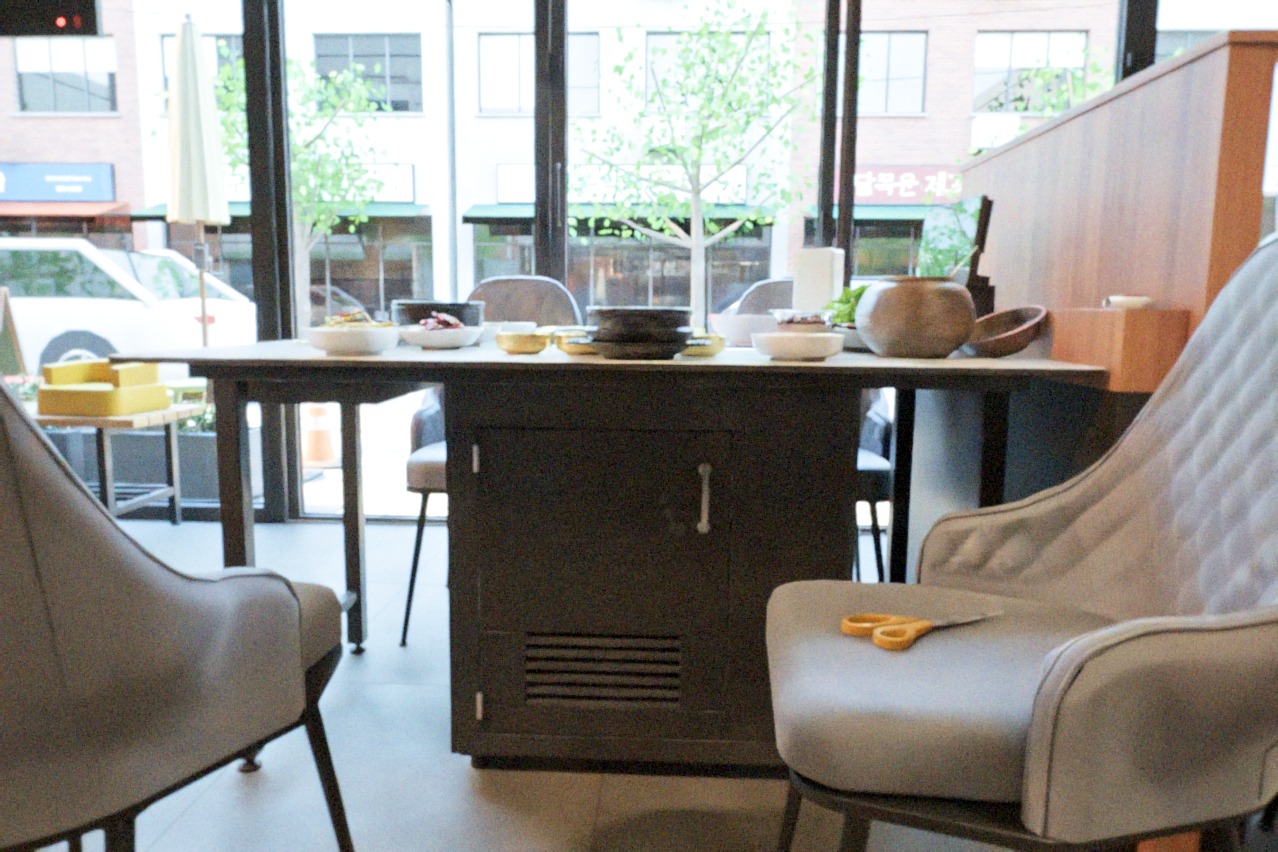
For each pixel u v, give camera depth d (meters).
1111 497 1.032
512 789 1.415
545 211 2.962
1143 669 0.659
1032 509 1.062
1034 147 1.588
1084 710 0.654
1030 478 1.390
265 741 0.826
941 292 1.272
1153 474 0.991
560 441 1.372
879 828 1.318
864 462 1.924
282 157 2.983
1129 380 1.115
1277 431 0.806
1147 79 1.199
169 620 0.656
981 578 1.057
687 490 1.373
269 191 2.992
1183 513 0.922
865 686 0.769
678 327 1.180
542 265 2.989
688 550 1.385
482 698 1.430
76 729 0.652
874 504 1.957
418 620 2.178
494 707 1.435
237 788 1.410
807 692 0.768
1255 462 0.822
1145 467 1.005
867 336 1.336
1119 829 0.677
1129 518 1.014
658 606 1.399
